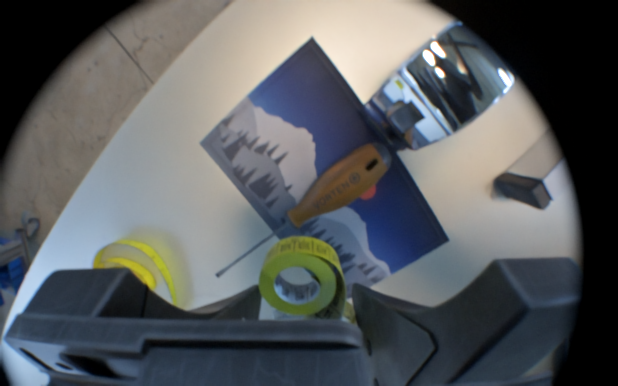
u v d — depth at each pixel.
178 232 0.268
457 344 0.052
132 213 0.266
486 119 0.185
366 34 0.175
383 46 0.177
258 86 0.199
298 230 0.245
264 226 0.251
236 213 0.250
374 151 0.184
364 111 0.184
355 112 0.197
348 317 0.163
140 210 0.263
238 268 0.275
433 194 0.216
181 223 0.263
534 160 0.172
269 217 0.244
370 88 0.191
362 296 0.128
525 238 0.217
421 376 0.069
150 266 0.291
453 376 0.054
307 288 0.163
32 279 0.336
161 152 0.235
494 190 0.206
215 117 0.216
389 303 0.095
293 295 0.159
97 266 0.287
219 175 0.237
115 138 0.235
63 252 0.304
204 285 0.291
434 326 0.062
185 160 0.235
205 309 0.093
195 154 0.232
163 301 0.057
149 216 0.265
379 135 0.199
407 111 0.135
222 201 0.247
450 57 0.107
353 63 0.185
